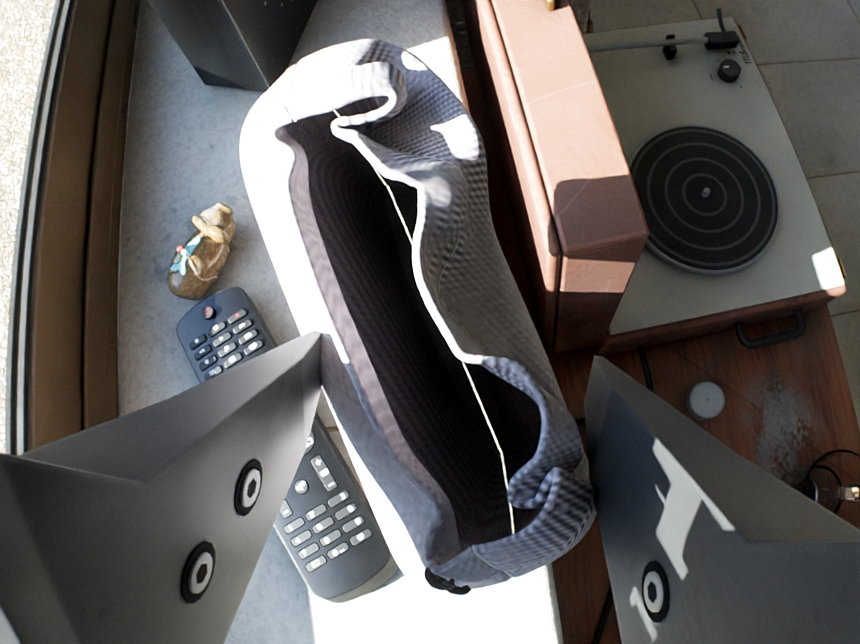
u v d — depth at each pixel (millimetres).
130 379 379
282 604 330
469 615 319
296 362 97
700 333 624
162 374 377
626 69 663
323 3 450
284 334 376
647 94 651
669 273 592
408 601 324
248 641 326
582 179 337
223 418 76
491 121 605
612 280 389
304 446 106
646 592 77
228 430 77
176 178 418
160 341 384
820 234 585
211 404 79
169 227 407
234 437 79
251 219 402
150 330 387
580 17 778
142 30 466
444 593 324
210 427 73
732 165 604
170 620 67
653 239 590
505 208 716
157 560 63
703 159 609
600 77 663
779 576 50
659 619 73
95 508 52
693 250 583
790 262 580
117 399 375
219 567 79
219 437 75
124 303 395
